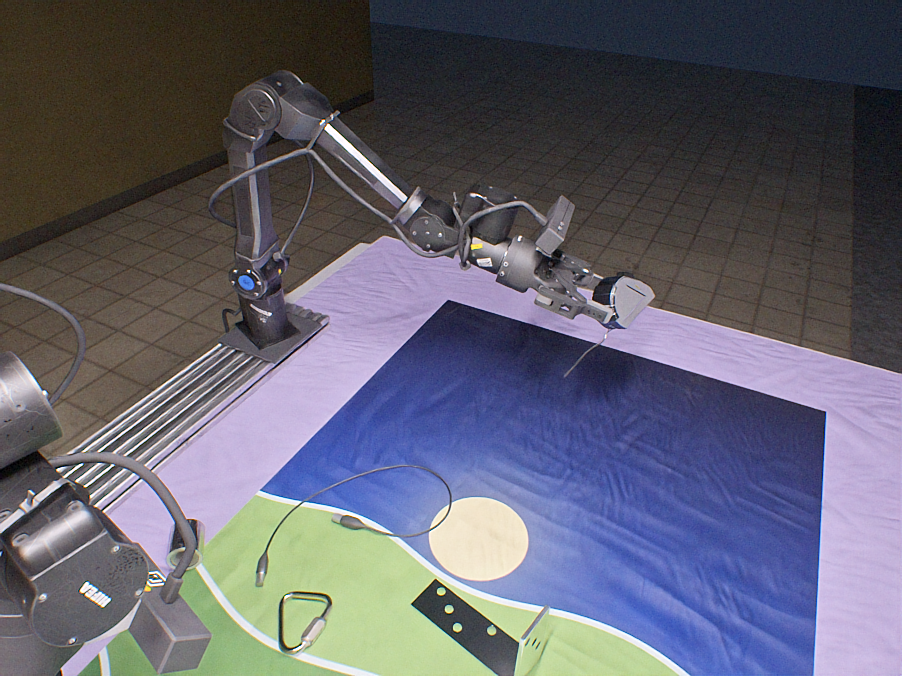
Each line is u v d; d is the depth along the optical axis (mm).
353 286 1293
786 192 4058
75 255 3180
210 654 676
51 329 2663
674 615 725
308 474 883
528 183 4073
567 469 902
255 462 900
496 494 862
